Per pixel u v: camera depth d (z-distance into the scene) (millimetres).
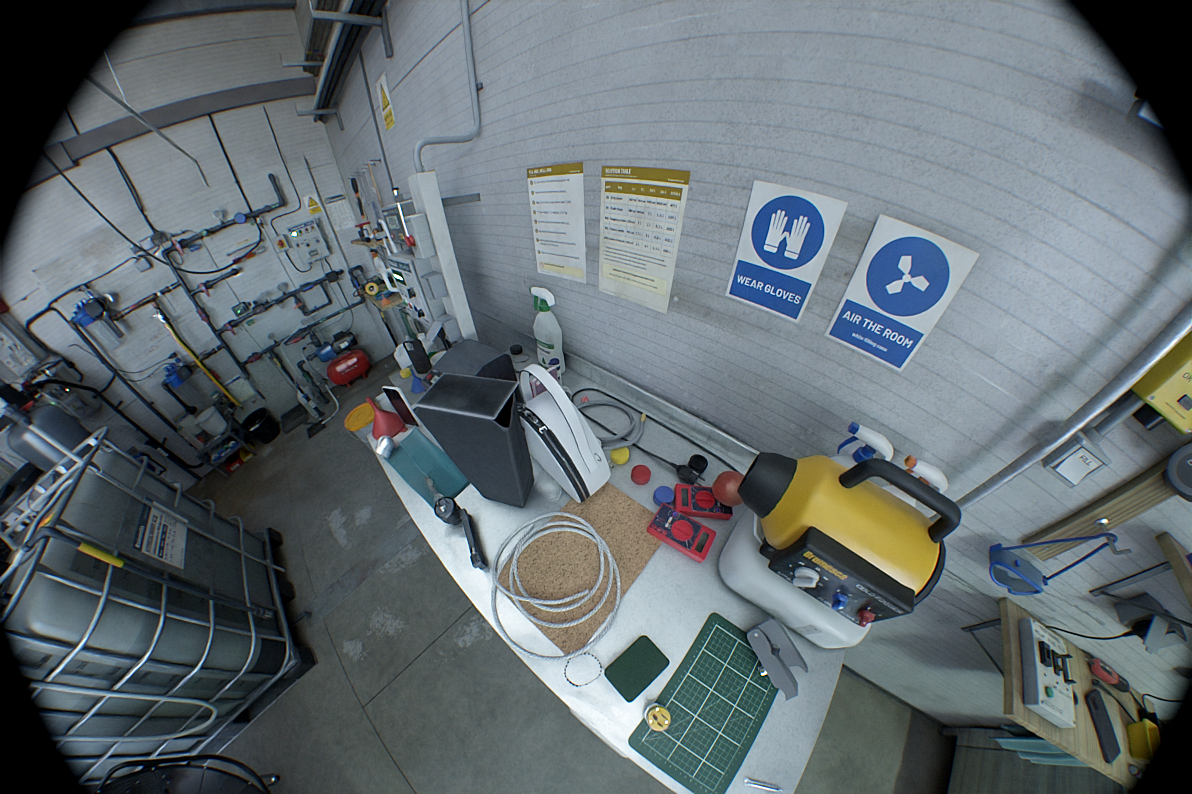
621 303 669
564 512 580
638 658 376
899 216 239
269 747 527
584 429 501
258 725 569
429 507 573
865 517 262
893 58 128
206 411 1305
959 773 399
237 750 458
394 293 1528
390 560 1247
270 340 1594
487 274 967
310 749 587
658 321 633
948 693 541
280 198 1137
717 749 295
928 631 521
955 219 193
